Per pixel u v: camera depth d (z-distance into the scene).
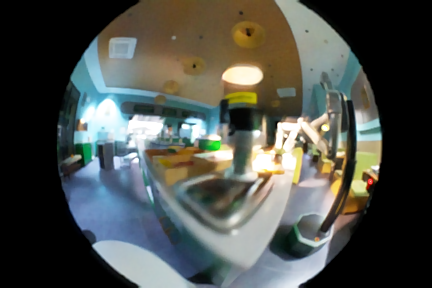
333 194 0.924
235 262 0.082
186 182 0.316
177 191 0.277
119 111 3.480
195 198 0.215
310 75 2.015
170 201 0.252
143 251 0.108
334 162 1.377
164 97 3.116
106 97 2.669
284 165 0.689
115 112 3.331
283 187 0.343
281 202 0.245
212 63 2.716
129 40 0.776
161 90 4.428
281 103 5.634
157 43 1.412
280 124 0.974
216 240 0.135
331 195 0.934
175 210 0.216
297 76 2.500
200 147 1.219
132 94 3.915
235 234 0.150
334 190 0.935
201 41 1.680
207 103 7.088
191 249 0.221
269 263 0.335
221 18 0.925
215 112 7.865
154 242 0.520
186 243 0.241
